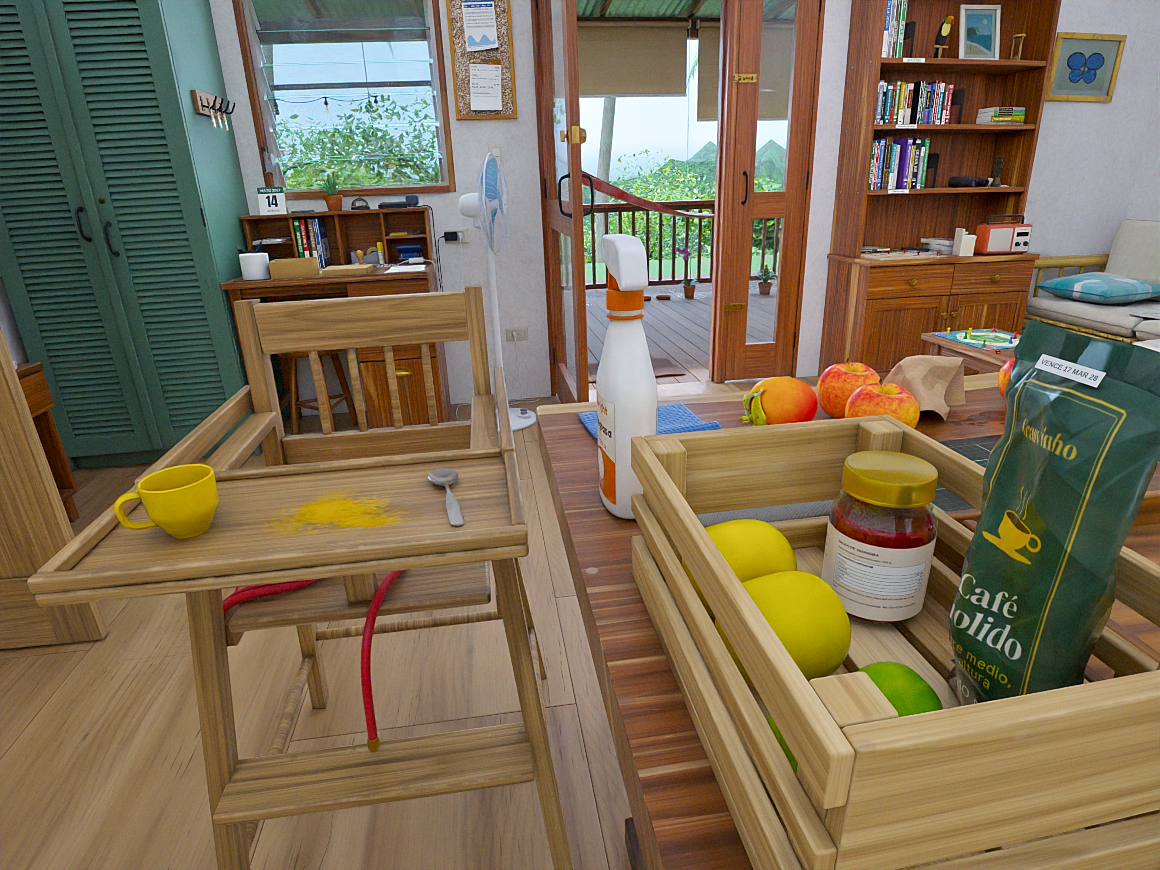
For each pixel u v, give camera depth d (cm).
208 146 252.9
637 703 39.5
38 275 242.6
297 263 257.3
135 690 147.6
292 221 284.2
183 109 232.6
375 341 105.1
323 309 102.0
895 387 74.3
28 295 244.5
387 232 300.3
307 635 128.3
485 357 108.4
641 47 567.3
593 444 79.6
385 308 103.5
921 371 84.6
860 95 302.4
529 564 193.9
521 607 85.8
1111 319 307.1
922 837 23.3
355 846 110.5
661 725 37.8
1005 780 22.9
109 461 276.7
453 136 297.1
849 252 325.1
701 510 50.4
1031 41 306.3
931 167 319.3
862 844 22.9
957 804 22.9
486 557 59.9
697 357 417.5
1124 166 353.2
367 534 63.0
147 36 221.1
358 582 84.4
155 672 153.3
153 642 164.0
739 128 315.2
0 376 137.8
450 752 88.8
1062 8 317.4
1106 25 323.7
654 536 44.0
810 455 50.2
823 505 59.3
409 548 58.4
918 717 22.2
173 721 138.5
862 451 44.7
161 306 253.7
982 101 326.8
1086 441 26.8
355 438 110.4
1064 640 29.6
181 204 241.8
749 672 27.8
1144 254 332.7
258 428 97.9
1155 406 25.3
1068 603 29.0
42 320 248.6
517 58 289.6
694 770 34.8
